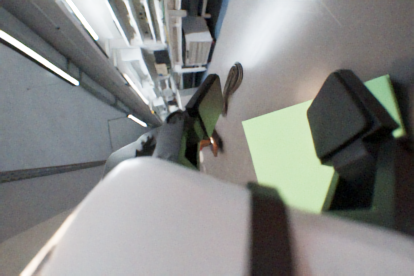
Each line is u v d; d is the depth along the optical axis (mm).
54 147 1449
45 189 745
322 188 98
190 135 58
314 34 85
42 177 749
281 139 135
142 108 4896
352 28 63
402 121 52
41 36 1395
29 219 599
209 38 1692
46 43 1412
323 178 96
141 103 4441
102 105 2883
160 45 2374
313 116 58
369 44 58
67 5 1014
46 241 1029
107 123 2936
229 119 285
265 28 127
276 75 131
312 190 108
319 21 79
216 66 282
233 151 308
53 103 1566
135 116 4678
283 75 122
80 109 2109
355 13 59
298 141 114
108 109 3129
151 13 1739
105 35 1857
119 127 3525
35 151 1194
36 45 1266
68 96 1876
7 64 1060
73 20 1425
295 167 124
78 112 2044
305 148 108
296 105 108
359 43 62
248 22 148
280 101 134
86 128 2166
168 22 1337
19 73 1161
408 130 50
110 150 2790
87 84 2214
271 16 115
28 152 1117
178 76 2463
